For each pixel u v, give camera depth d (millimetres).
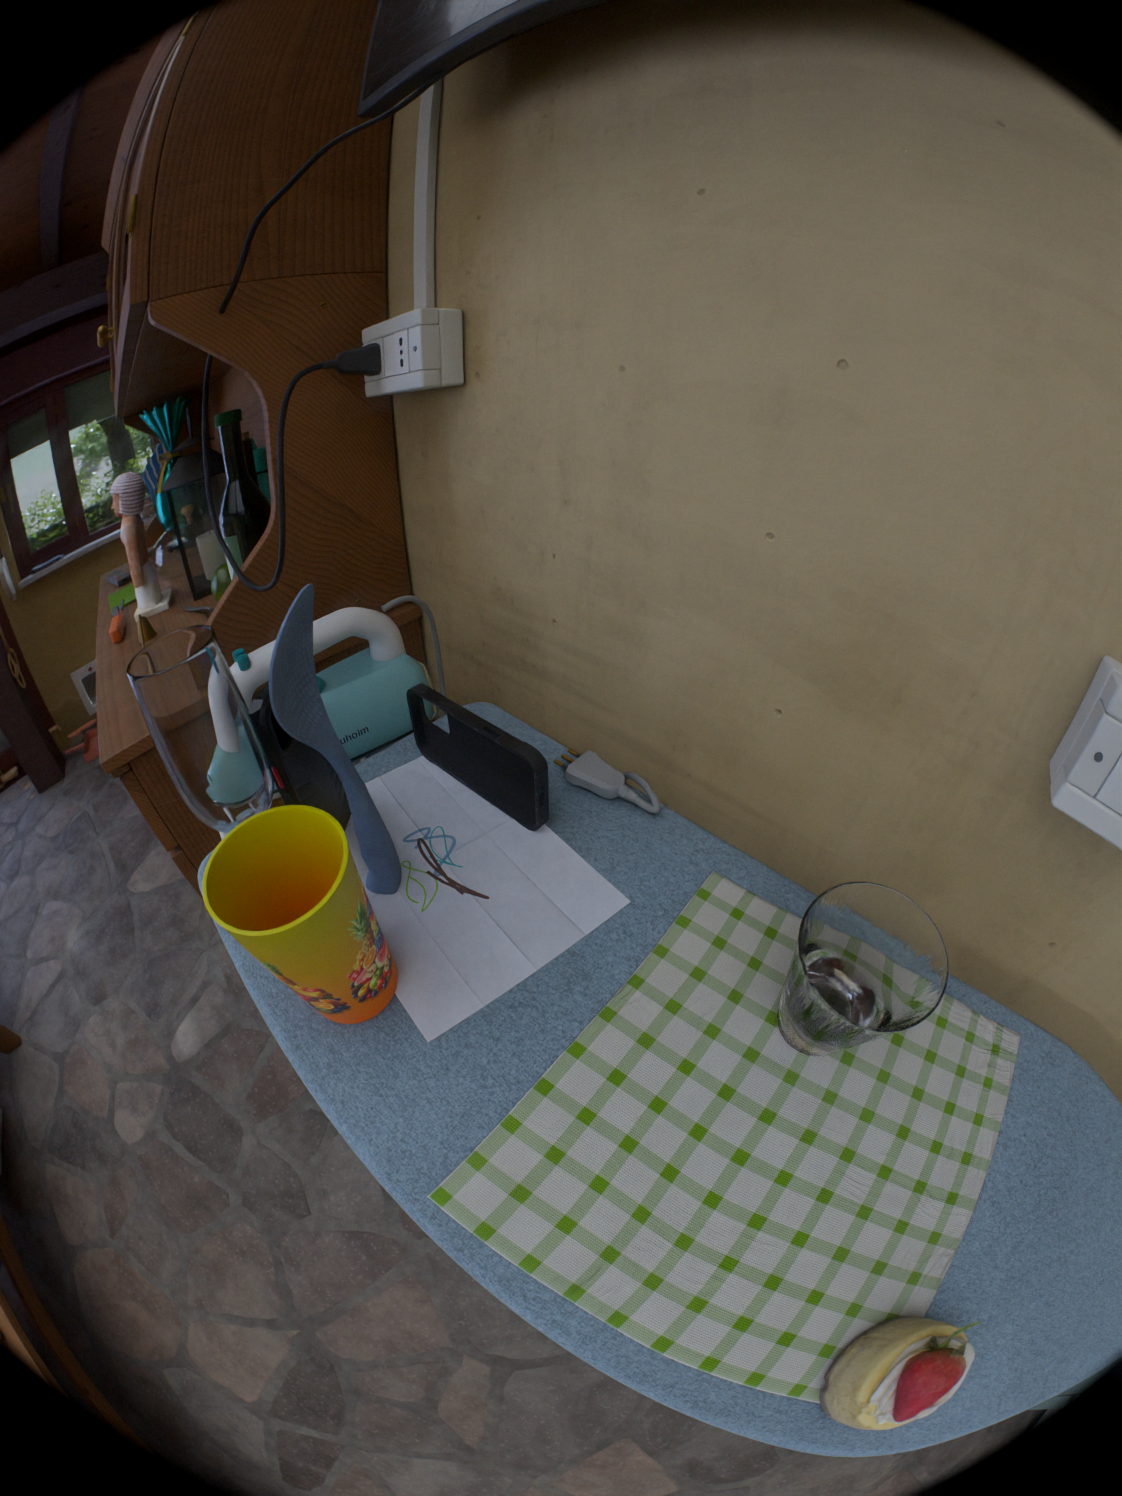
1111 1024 213
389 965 281
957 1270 115
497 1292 151
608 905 349
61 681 1750
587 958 316
